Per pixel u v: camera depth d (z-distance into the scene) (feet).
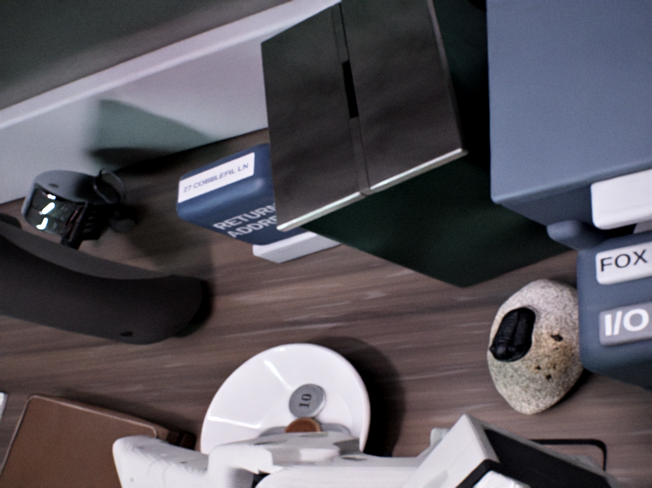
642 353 1.038
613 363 1.059
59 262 1.586
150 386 1.798
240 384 1.580
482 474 0.544
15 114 1.917
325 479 0.683
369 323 1.556
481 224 1.308
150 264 1.924
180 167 1.981
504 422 1.352
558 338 1.275
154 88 1.749
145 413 1.780
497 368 1.295
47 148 2.019
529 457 0.614
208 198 1.548
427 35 1.253
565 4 1.096
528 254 1.387
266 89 1.401
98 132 1.933
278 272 1.713
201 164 1.945
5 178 2.184
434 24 1.259
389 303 1.547
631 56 1.019
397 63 1.266
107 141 1.968
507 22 1.138
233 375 1.582
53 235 2.161
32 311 1.570
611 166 0.987
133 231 1.994
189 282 1.774
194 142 1.944
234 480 0.773
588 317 1.089
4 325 2.150
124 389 1.838
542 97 1.069
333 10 1.381
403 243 1.340
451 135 1.169
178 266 1.873
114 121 1.883
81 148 2.008
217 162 1.568
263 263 1.742
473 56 1.295
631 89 1.005
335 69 1.331
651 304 1.034
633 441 1.230
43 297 1.557
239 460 0.746
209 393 1.704
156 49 1.720
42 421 1.846
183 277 1.782
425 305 1.505
